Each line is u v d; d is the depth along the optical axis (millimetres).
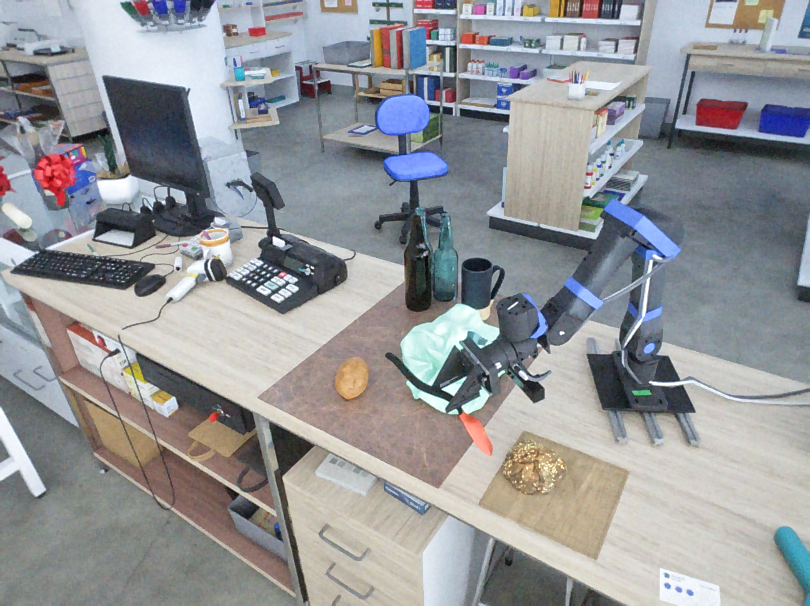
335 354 1414
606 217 1035
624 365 1241
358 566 1447
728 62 4995
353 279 1732
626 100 4266
